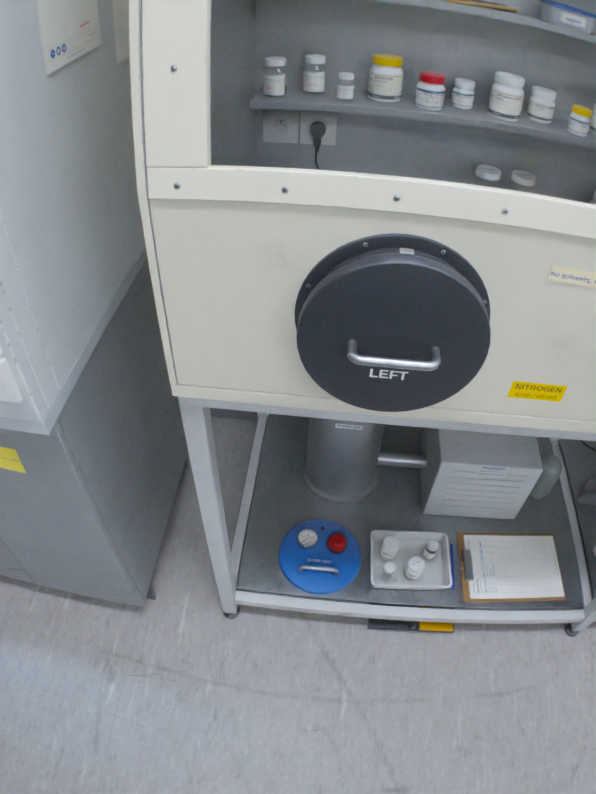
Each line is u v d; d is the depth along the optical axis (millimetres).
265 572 1473
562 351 675
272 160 1293
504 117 1016
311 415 850
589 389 714
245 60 1017
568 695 1277
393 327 622
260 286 668
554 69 1018
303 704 1318
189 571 1612
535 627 1451
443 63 1065
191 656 1414
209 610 1520
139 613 1503
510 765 1146
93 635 1442
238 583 1447
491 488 1480
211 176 573
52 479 999
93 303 980
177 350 761
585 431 773
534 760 1145
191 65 506
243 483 1856
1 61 561
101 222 969
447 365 652
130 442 1254
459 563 1484
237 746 1228
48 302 811
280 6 1020
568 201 541
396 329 623
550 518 1581
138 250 1181
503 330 666
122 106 973
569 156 1161
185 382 804
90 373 1002
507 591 1407
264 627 1485
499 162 1210
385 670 1386
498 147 1184
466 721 1260
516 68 1038
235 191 580
